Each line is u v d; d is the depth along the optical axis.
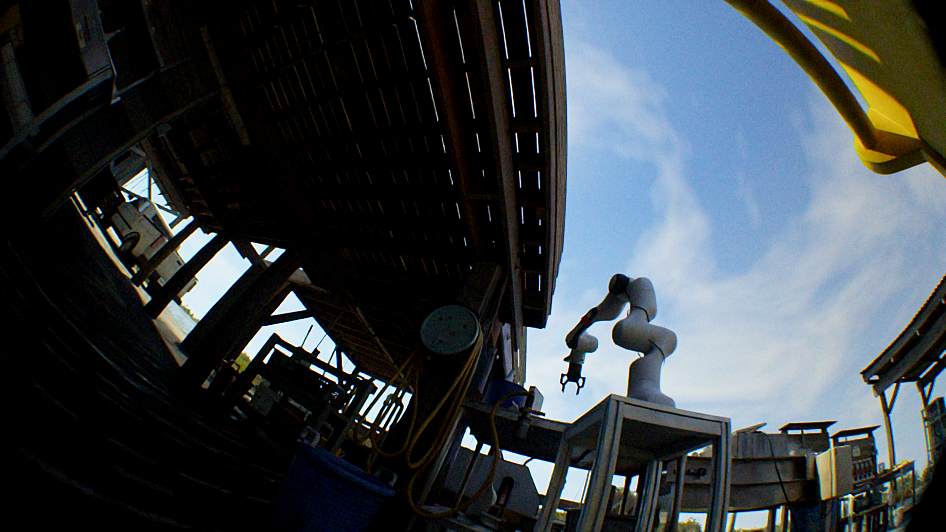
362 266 3.755
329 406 1.957
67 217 1.333
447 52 1.380
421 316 4.324
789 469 0.693
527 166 1.808
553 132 1.711
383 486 1.000
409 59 1.766
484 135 2.003
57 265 0.640
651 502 0.617
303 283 4.452
